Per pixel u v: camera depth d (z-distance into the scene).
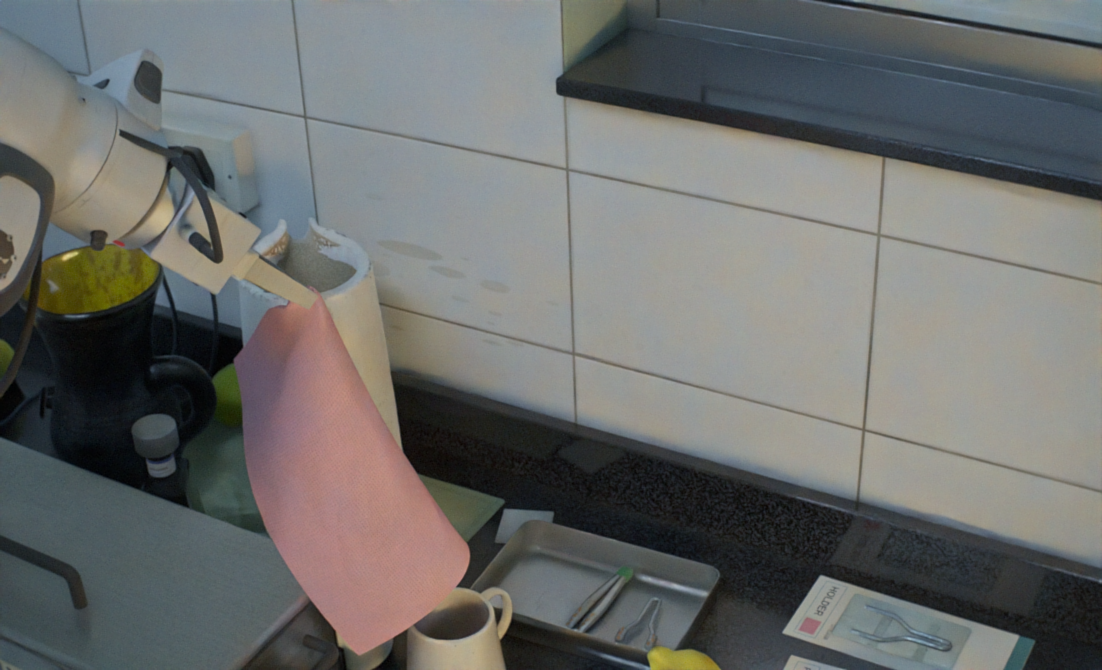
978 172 1.259
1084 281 1.278
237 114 1.666
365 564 1.232
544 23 1.423
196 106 1.691
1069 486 1.376
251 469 1.238
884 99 1.355
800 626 1.440
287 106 1.625
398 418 1.704
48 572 1.283
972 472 1.421
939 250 1.333
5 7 1.771
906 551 1.451
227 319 1.827
